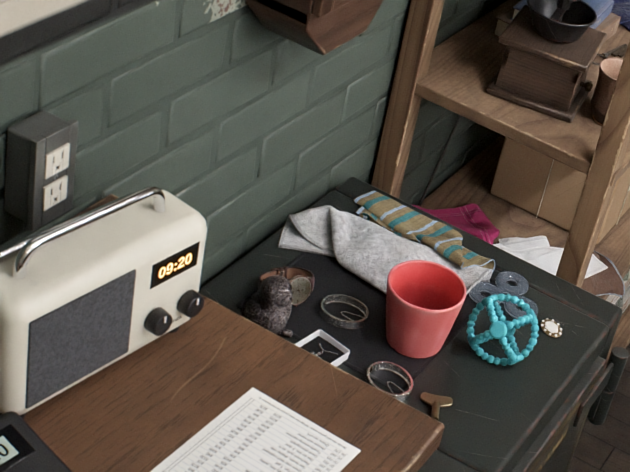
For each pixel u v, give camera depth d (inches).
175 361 55.70
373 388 57.62
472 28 92.27
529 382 70.86
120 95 57.38
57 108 53.54
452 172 103.91
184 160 64.82
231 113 67.45
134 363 54.94
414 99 84.69
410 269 70.64
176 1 58.41
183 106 62.65
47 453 46.68
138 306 53.01
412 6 81.51
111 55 55.40
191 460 51.34
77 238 51.09
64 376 50.79
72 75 53.46
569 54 83.28
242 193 72.40
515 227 99.72
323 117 77.58
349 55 77.46
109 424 51.76
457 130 101.10
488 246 80.34
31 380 49.12
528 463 69.02
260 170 73.00
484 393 69.18
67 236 51.02
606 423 114.23
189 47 60.95
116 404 52.75
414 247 76.12
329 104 77.58
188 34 60.49
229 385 55.39
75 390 52.76
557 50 83.31
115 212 51.29
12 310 47.17
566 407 73.48
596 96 84.71
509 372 71.11
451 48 88.92
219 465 51.52
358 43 77.92
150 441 51.62
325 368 57.86
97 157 57.71
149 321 53.70
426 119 93.57
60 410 51.65
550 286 78.61
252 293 70.77
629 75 77.50
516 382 70.58
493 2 95.92
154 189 52.87
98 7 53.15
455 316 69.11
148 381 54.30
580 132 83.97
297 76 72.53
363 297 73.01
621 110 78.63
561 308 77.09
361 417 55.93
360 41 78.12
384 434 55.45
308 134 76.67
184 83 61.89
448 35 90.59
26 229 55.17
